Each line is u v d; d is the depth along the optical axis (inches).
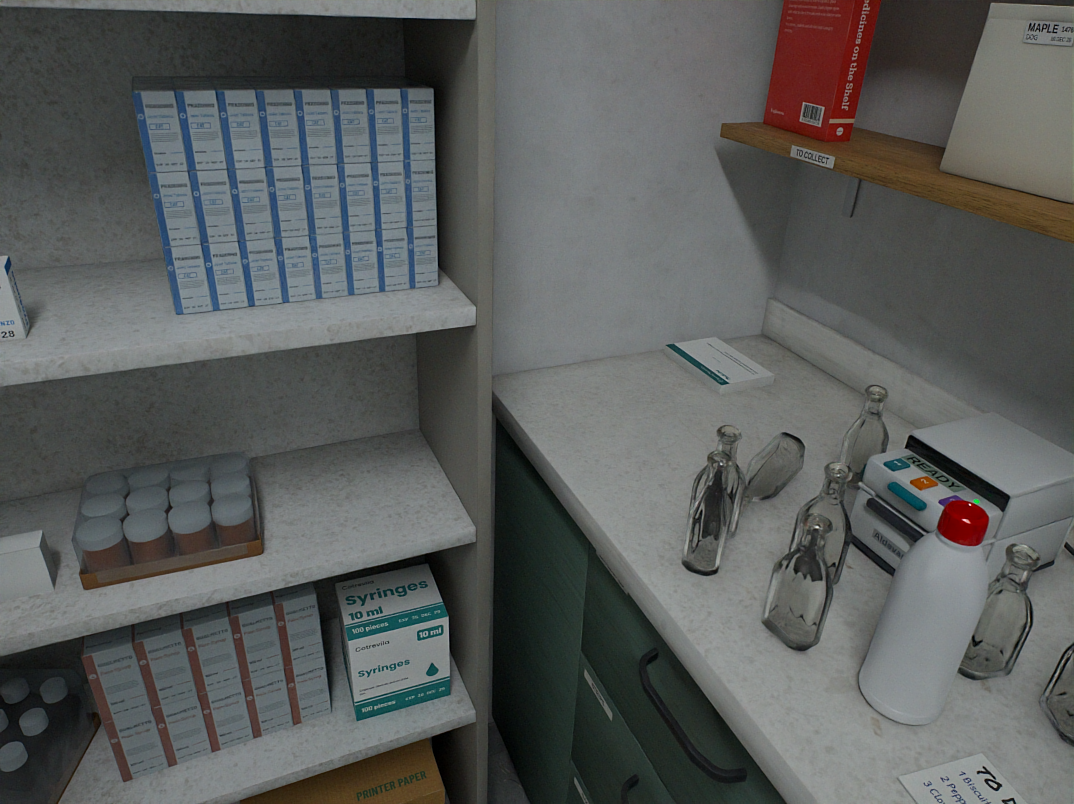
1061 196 29.82
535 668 49.44
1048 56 29.43
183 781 39.86
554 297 47.15
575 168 43.81
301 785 47.52
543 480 42.73
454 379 37.49
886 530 32.24
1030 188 30.81
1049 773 24.54
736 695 26.76
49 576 32.71
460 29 28.98
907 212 43.07
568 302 47.73
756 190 49.69
